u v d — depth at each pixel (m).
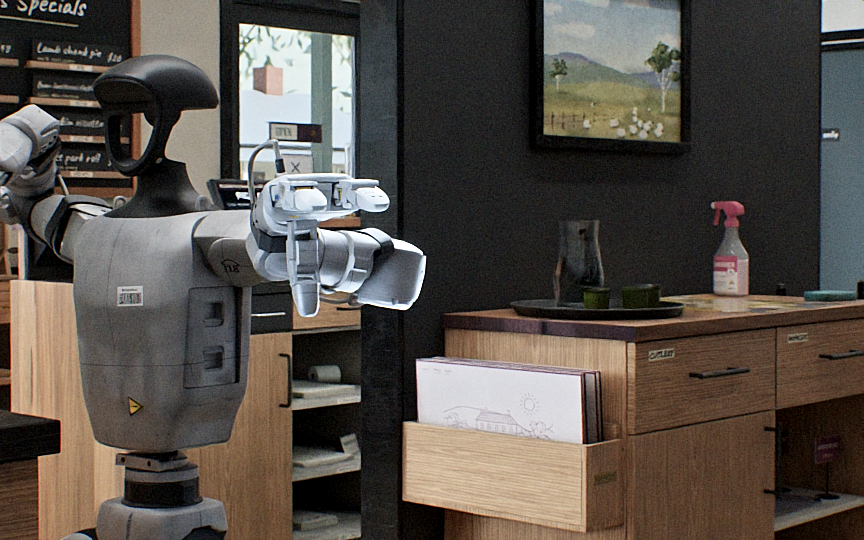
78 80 5.903
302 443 4.928
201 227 1.710
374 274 1.601
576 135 3.522
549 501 2.868
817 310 3.362
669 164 3.819
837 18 8.033
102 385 1.771
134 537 1.752
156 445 1.732
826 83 8.145
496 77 3.324
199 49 6.406
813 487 3.760
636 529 2.892
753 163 4.111
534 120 3.396
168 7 6.284
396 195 3.107
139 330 1.721
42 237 1.952
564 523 2.845
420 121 3.150
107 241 1.765
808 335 3.358
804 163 4.312
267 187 1.415
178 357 1.710
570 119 3.505
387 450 3.139
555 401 2.867
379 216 3.141
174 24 6.308
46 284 4.190
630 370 2.885
